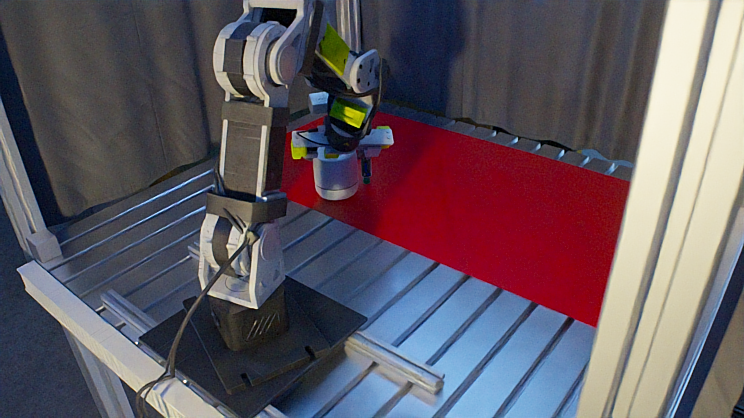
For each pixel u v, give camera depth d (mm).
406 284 832
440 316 772
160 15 1027
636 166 227
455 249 899
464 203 1014
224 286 677
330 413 642
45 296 840
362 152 994
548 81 1156
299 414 642
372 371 694
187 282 852
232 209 625
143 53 1030
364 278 846
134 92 1033
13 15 834
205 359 681
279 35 605
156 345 703
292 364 662
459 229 945
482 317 767
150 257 913
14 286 2284
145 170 1096
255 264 634
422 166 1137
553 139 1220
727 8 189
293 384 682
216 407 668
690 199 227
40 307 2168
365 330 754
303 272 863
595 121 1149
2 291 2257
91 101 973
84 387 1822
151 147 1102
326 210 1009
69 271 882
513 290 810
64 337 2024
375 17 1368
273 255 659
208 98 1194
